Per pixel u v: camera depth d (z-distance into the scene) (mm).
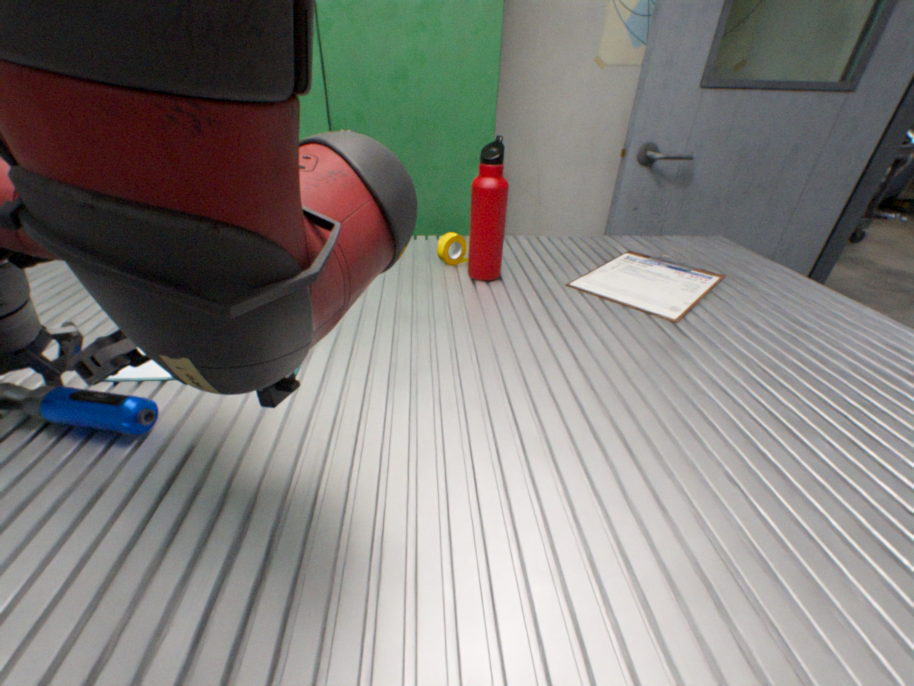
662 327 720
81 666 284
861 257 3539
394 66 1045
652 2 1369
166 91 89
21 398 475
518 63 1441
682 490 427
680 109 1240
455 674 295
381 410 516
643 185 1354
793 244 1523
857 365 631
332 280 178
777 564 357
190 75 88
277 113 108
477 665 289
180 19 82
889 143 1399
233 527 375
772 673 289
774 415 530
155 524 376
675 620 317
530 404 551
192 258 114
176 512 387
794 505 409
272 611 316
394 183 243
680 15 1114
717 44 1155
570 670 288
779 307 801
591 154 1616
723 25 1132
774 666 293
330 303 181
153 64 85
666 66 1176
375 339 684
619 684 282
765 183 1388
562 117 1540
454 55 1040
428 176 1192
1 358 430
